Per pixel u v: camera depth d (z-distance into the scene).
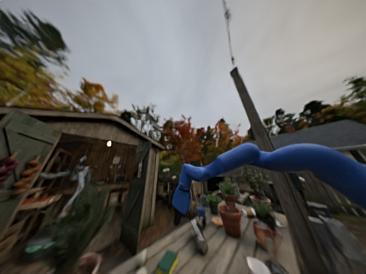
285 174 0.619
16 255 1.275
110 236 1.603
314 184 2.453
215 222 0.643
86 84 12.590
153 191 2.092
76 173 1.595
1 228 0.893
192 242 0.501
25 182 0.965
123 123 1.961
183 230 0.605
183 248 0.464
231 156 0.349
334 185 0.223
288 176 0.606
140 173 1.630
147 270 0.365
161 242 0.508
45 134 1.134
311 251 0.500
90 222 0.259
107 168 2.854
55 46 10.422
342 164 0.206
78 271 0.264
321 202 2.317
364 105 15.150
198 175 0.380
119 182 2.810
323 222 0.492
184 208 0.396
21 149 0.946
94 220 0.266
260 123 0.821
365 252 1.181
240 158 0.331
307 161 0.229
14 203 0.959
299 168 0.243
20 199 1.004
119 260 1.171
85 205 0.294
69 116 1.414
